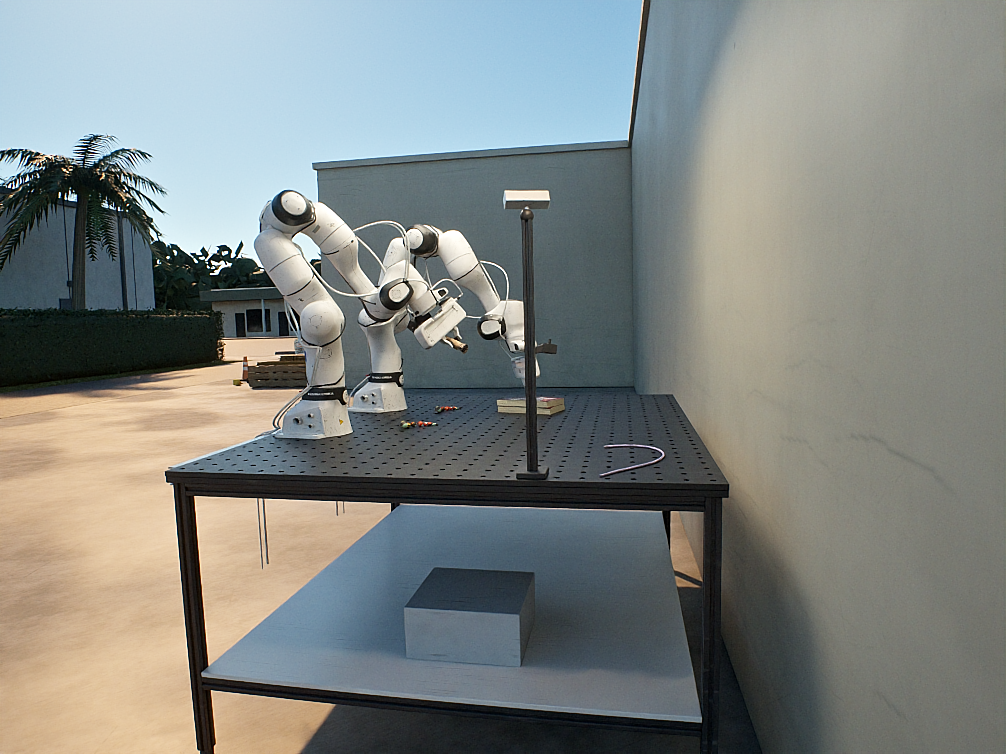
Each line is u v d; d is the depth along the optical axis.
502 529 2.494
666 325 3.996
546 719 1.345
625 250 9.305
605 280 9.391
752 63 1.530
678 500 1.251
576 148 9.239
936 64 0.669
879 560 0.840
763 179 1.453
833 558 1.018
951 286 0.653
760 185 1.483
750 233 1.599
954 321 0.649
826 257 1.039
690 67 2.650
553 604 1.825
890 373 0.804
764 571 1.485
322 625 1.728
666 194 3.856
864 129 0.870
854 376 0.926
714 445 2.200
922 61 0.699
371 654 1.570
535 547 2.287
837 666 0.996
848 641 0.950
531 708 1.348
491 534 2.439
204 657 1.513
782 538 1.327
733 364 1.847
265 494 1.419
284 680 1.458
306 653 1.580
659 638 1.611
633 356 9.424
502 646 1.498
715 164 2.095
